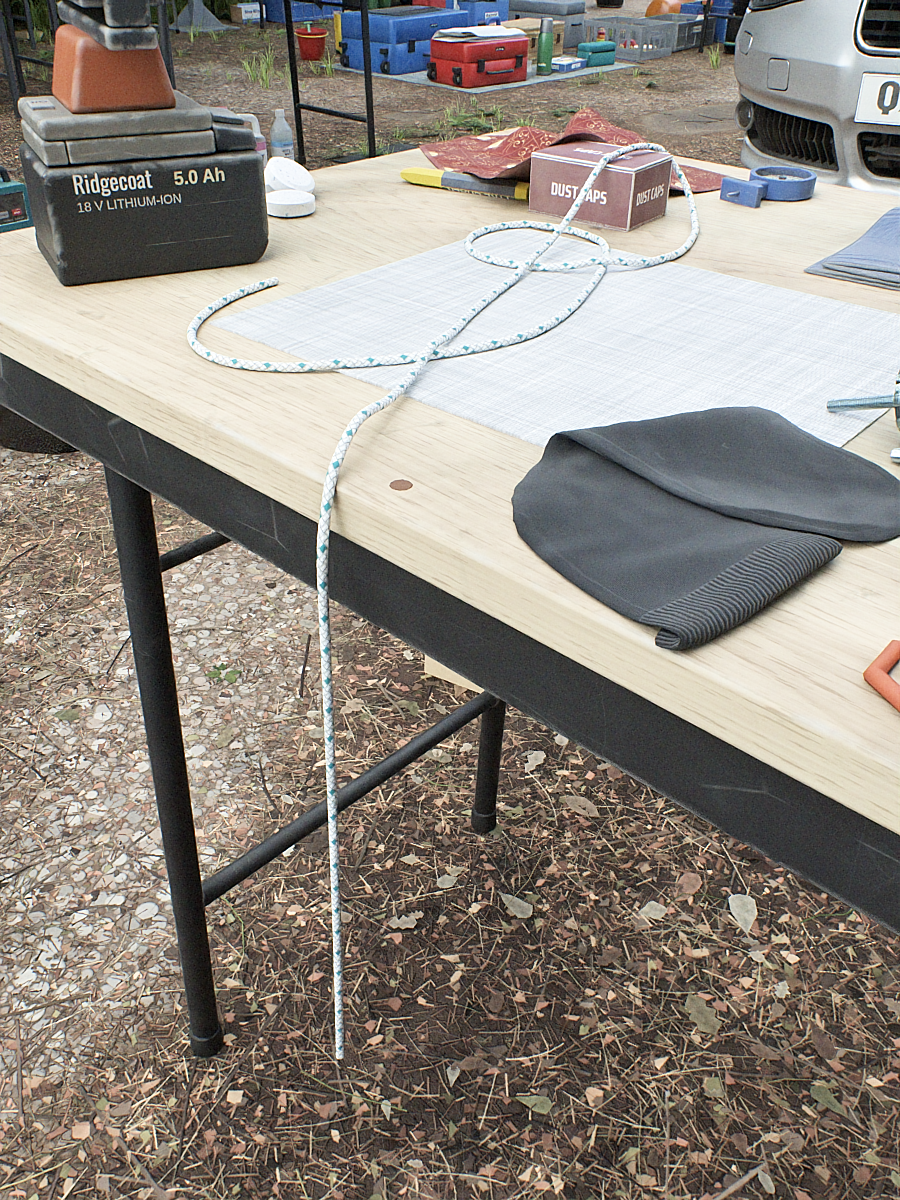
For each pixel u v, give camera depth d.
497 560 0.377
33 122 0.582
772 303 0.602
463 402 0.486
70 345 0.540
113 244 0.613
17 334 0.566
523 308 0.592
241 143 0.626
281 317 0.575
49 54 6.672
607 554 0.376
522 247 0.688
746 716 0.323
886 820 0.303
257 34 7.713
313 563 0.466
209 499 0.506
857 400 0.469
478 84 6.067
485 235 0.709
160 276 0.633
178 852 0.935
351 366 0.516
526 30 6.638
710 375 0.515
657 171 0.728
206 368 0.518
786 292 0.618
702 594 0.351
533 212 0.761
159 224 0.619
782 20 2.990
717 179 0.845
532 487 0.416
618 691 0.364
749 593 0.346
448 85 6.120
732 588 0.350
